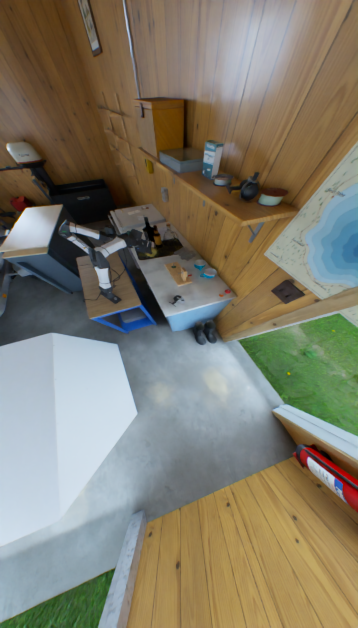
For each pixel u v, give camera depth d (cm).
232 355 158.5
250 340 164.8
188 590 66.4
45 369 71.3
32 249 134.0
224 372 149.7
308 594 56.5
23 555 95.1
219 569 69.7
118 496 107.3
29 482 51.2
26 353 75.9
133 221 161.3
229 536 80.3
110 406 99.6
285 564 65.2
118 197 341.4
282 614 54.2
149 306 195.8
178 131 71.0
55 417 61.1
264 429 124.9
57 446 56.3
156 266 117.6
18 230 147.1
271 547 71.5
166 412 133.3
